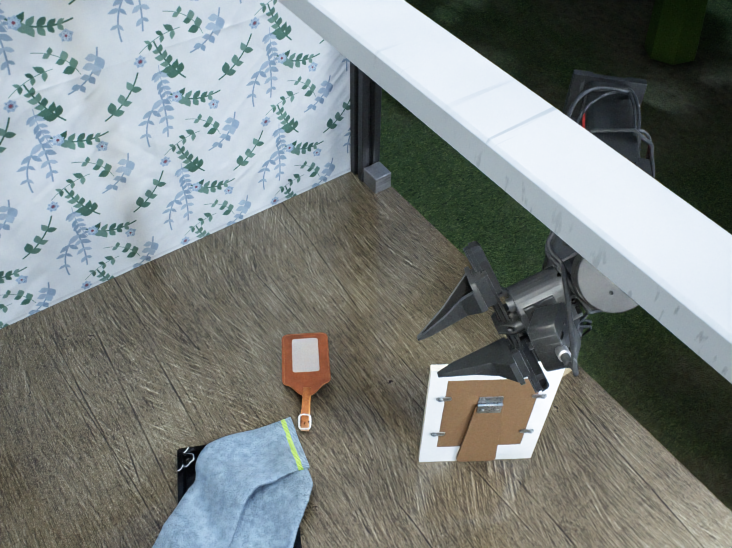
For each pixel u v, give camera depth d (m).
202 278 1.219
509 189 0.263
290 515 0.912
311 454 1.012
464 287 0.736
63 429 1.032
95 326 1.151
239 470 0.942
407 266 1.242
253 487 0.920
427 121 0.289
